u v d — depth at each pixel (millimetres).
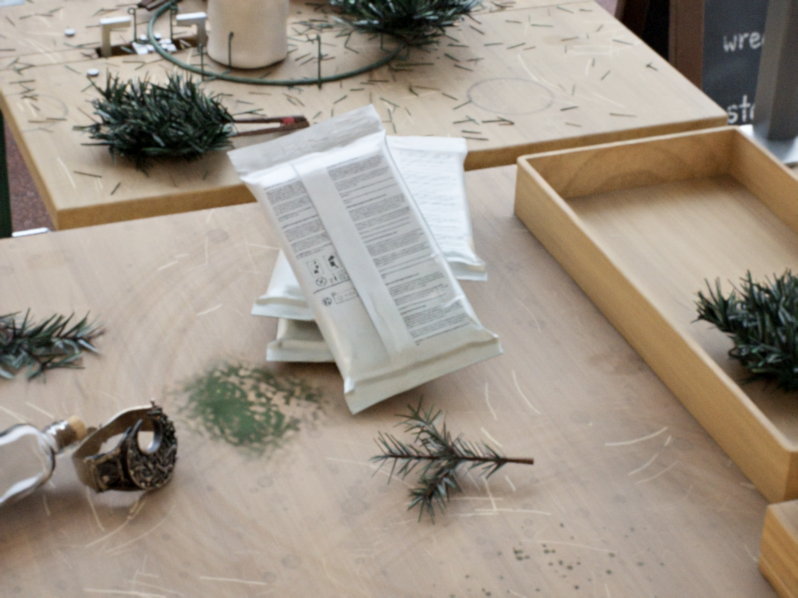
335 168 1296
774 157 1450
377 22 1641
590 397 1244
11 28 1725
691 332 1305
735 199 1473
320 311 1239
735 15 2517
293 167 1301
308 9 1784
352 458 1178
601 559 1101
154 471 1138
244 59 1653
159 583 1070
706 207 1460
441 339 1229
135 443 1123
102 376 1246
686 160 1490
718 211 1456
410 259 1261
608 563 1098
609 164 1465
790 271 1300
